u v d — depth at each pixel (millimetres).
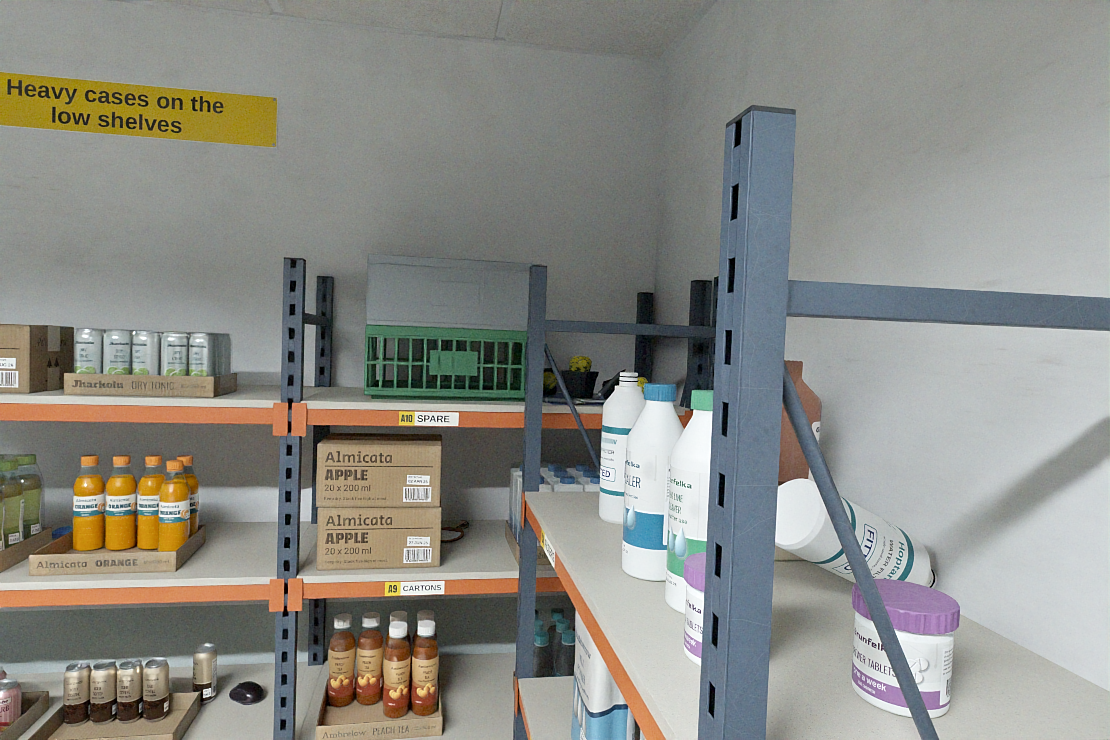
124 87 1761
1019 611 759
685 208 1805
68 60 1739
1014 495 770
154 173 1785
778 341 448
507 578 1523
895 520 963
